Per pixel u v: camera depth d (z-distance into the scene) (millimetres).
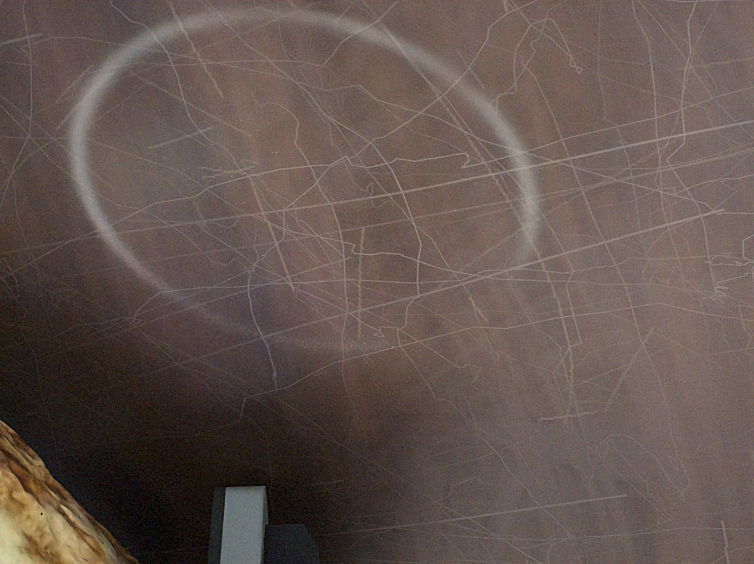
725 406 273
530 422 281
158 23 242
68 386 292
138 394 291
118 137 256
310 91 245
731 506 287
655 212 250
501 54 236
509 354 272
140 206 264
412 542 305
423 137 247
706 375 269
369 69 241
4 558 267
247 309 274
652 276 258
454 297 266
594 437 281
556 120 242
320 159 253
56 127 256
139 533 315
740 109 236
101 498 310
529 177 249
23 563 268
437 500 297
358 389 282
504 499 294
